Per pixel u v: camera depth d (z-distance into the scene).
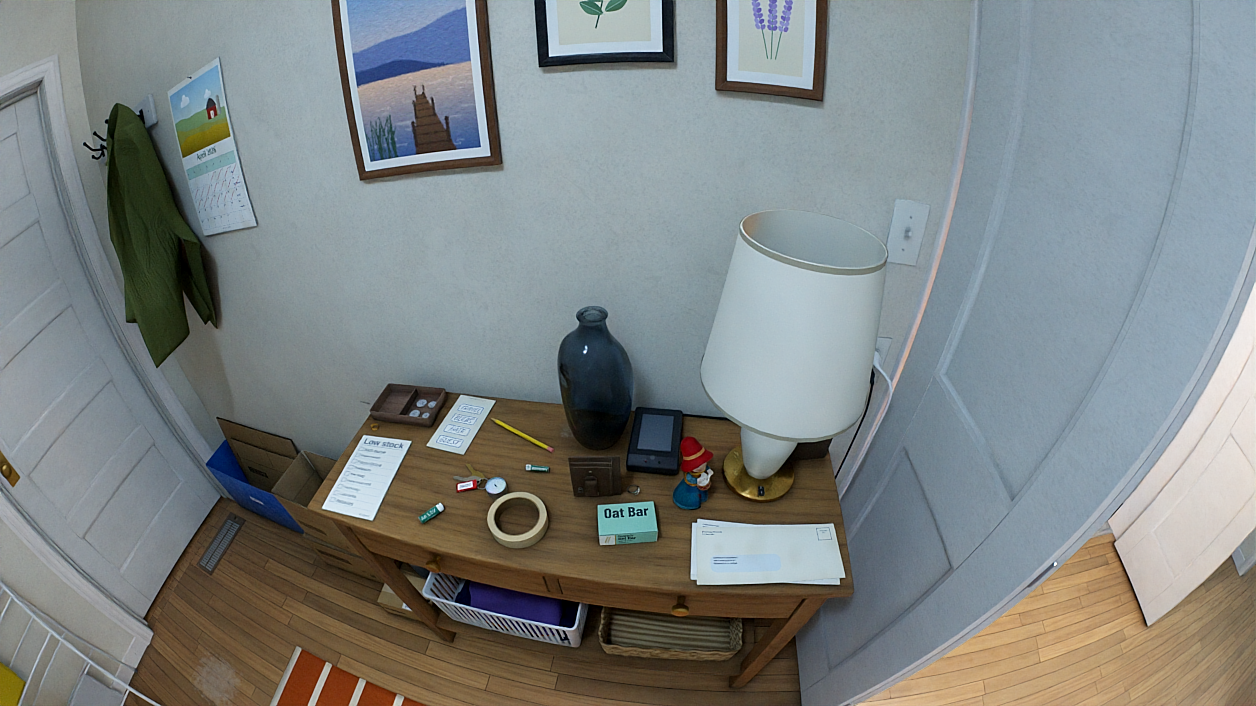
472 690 1.075
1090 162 0.268
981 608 0.419
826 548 0.635
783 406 0.527
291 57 0.591
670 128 0.620
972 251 0.527
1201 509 0.554
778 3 0.469
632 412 0.929
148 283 0.749
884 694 0.948
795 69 0.524
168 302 0.816
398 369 1.027
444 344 0.952
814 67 0.513
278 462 1.435
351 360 1.043
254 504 1.460
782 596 0.593
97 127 0.674
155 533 1.156
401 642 1.185
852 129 0.562
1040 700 0.710
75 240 0.761
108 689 0.476
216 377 1.270
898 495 0.748
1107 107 0.217
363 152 0.698
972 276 0.533
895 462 0.769
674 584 0.619
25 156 0.450
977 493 0.493
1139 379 0.222
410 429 0.902
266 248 0.873
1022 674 0.821
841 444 0.938
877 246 0.509
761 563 0.629
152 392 1.189
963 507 0.521
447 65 0.592
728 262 0.736
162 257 0.788
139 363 1.094
